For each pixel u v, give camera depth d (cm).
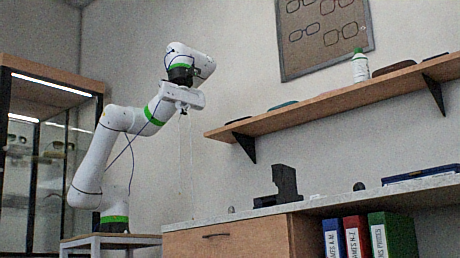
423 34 204.6
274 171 191.3
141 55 328.6
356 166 213.1
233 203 253.7
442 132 192.2
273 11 260.3
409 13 210.4
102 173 239.7
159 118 238.0
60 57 366.6
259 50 261.6
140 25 335.7
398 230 172.3
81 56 378.1
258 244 186.4
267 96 252.3
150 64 320.4
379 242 165.1
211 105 277.2
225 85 273.1
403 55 208.6
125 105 329.8
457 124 189.1
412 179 160.9
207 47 288.3
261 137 249.8
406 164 199.1
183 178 280.9
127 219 251.6
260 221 187.8
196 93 211.7
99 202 243.7
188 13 305.2
